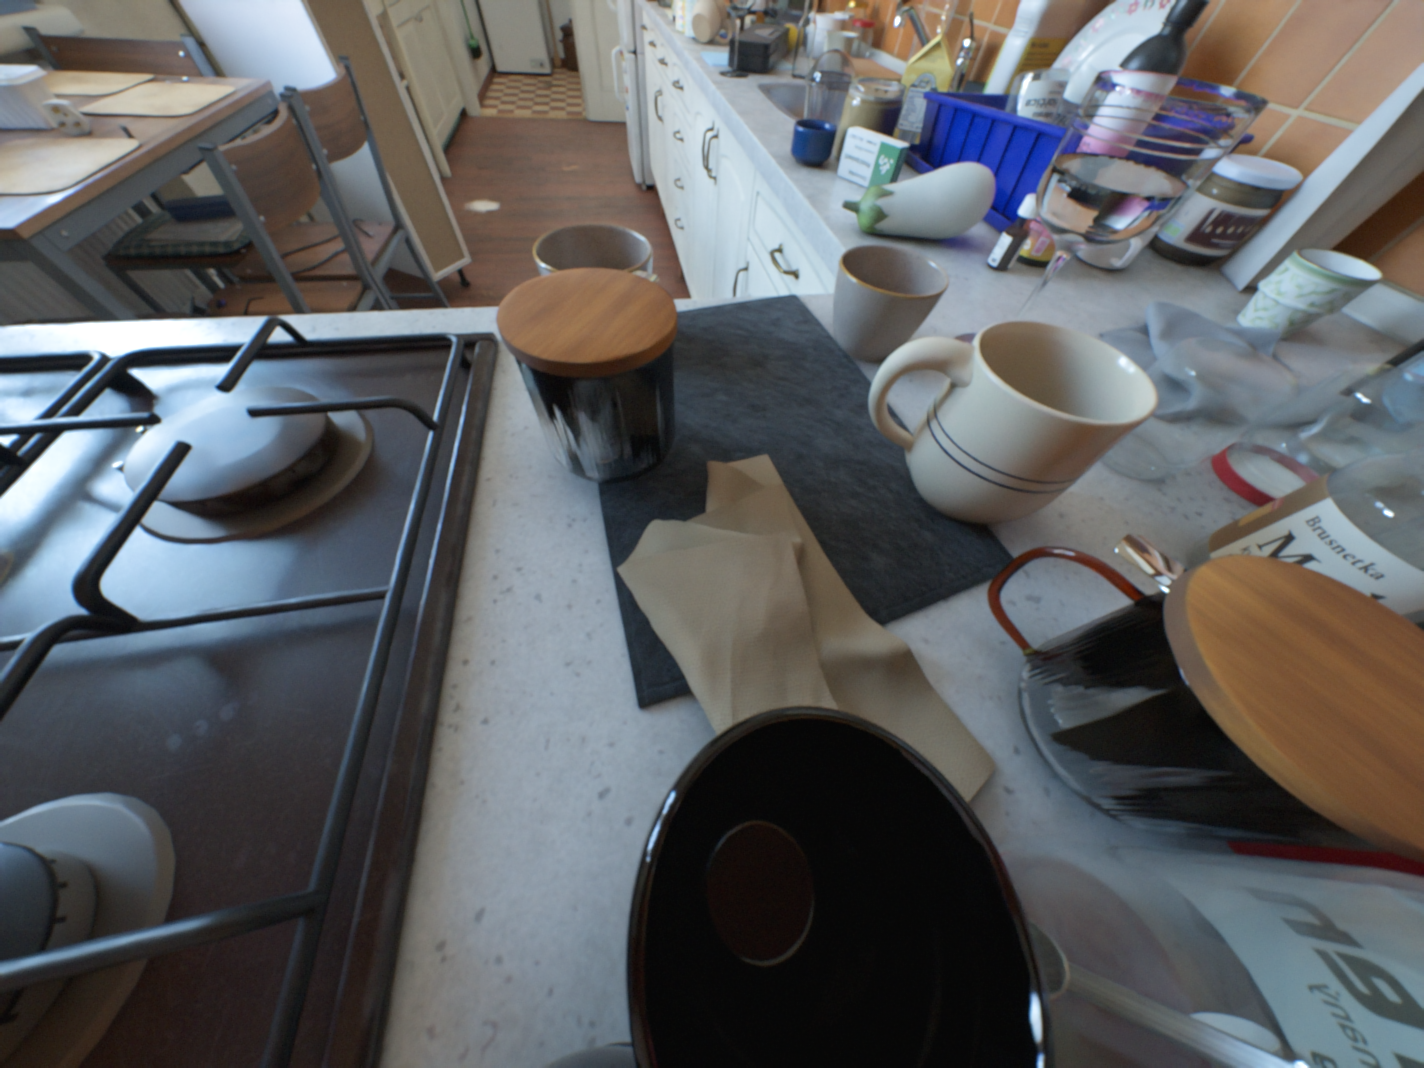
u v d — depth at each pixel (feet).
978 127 1.965
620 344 0.642
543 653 0.709
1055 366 0.815
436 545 0.775
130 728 0.599
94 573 0.591
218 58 4.666
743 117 2.767
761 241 2.837
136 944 0.385
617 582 0.779
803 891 0.532
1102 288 1.629
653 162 8.379
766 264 2.773
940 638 0.766
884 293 1.040
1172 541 0.929
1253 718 0.387
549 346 0.629
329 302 3.695
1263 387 1.220
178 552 0.757
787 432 1.039
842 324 1.184
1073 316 1.488
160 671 0.643
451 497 0.838
